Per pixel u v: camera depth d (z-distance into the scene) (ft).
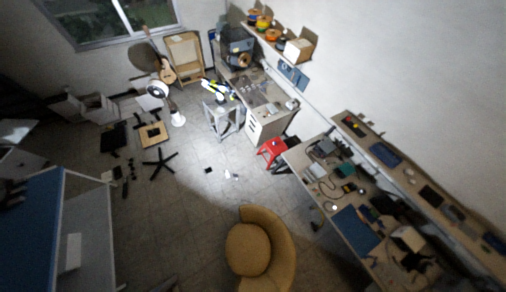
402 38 3.186
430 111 3.245
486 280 3.522
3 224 3.941
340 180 5.070
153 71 9.960
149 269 5.646
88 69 8.254
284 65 6.532
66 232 5.580
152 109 9.627
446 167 3.368
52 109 7.836
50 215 4.067
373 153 4.078
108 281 4.909
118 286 5.392
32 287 3.337
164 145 8.370
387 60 3.535
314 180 5.055
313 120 6.367
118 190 7.091
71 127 8.882
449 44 2.708
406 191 3.589
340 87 4.781
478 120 2.754
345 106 4.882
